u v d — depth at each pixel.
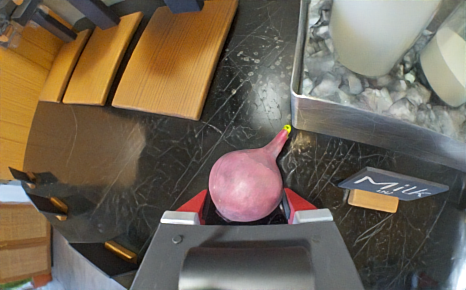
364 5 0.094
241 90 0.237
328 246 0.093
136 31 0.319
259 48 0.241
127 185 0.259
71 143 0.316
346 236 0.179
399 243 0.158
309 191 0.198
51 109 0.371
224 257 0.080
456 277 0.110
